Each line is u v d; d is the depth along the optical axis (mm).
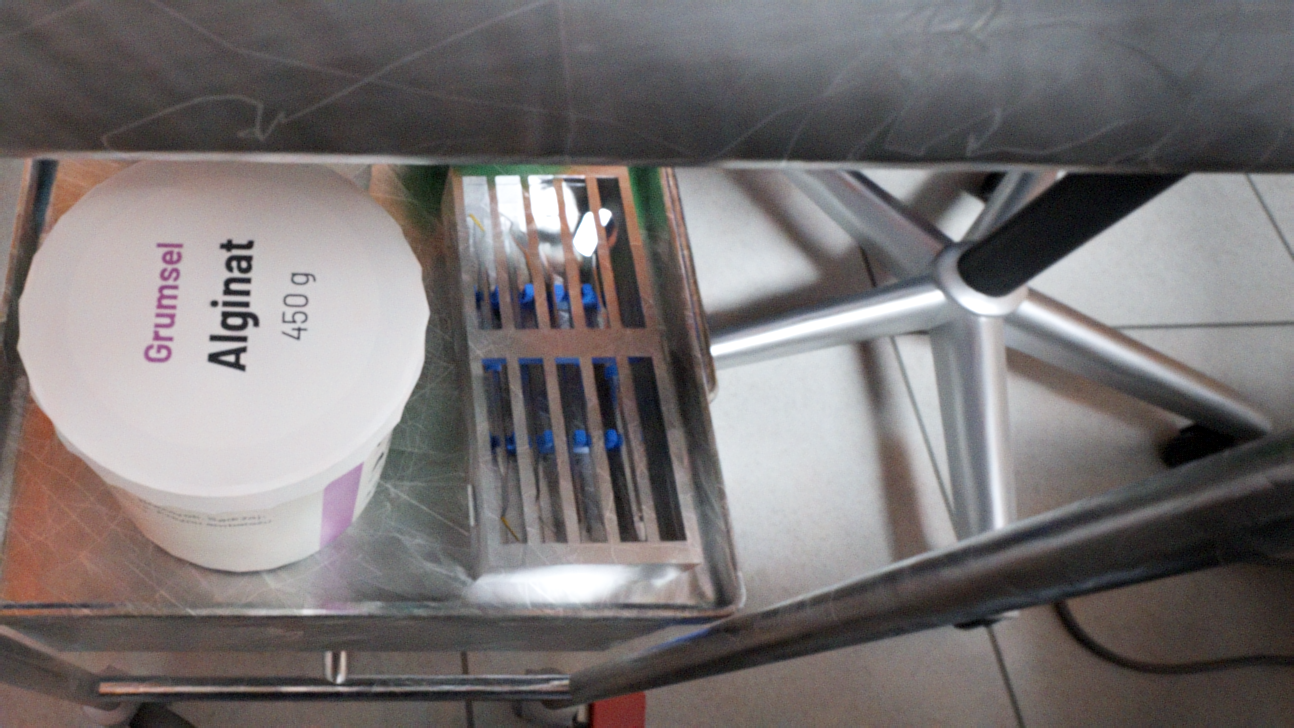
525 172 425
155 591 372
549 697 545
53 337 279
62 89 76
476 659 722
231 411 271
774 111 79
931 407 827
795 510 782
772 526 775
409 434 405
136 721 626
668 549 352
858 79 75
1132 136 82
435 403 411
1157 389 745
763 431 812
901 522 780
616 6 68
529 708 612
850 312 739
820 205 825
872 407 825
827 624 278
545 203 458
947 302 733
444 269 441
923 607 236
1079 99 78
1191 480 165
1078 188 617
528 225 413
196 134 81
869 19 69
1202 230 918
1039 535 198
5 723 691
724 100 77
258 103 77
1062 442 816
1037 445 814
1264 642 746
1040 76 75
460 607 372
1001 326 725
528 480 362
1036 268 678
